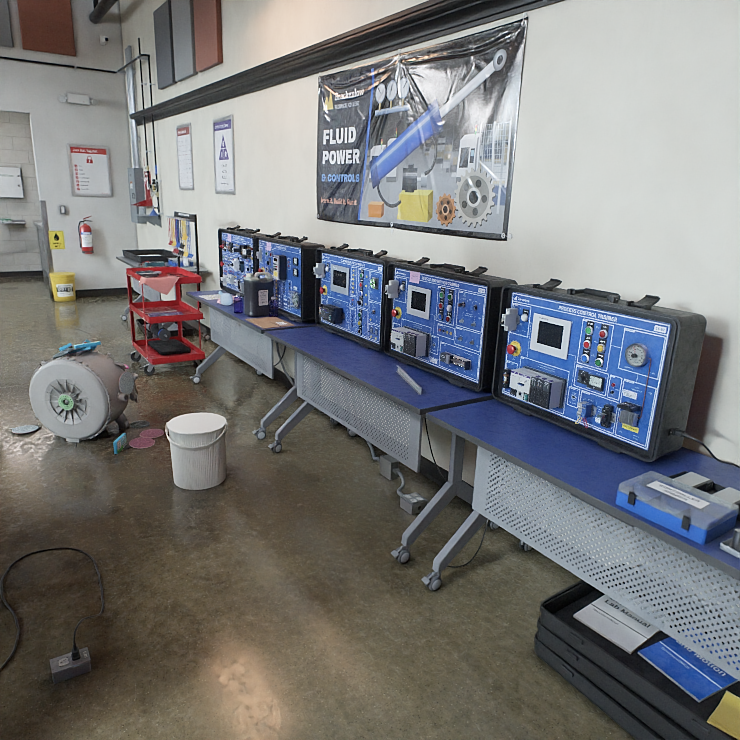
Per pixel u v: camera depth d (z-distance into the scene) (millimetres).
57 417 3718
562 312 2156
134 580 2462
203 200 6126
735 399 1976
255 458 3619
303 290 3707
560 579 2571
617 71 2174
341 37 3474
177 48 6039
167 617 2257
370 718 1855
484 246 2852
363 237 3721
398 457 2776
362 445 3863
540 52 2442
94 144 8153
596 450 2035
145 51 7178
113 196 8447
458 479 2701
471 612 2346
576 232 2410
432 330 2794
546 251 2548
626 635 1998
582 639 1910
